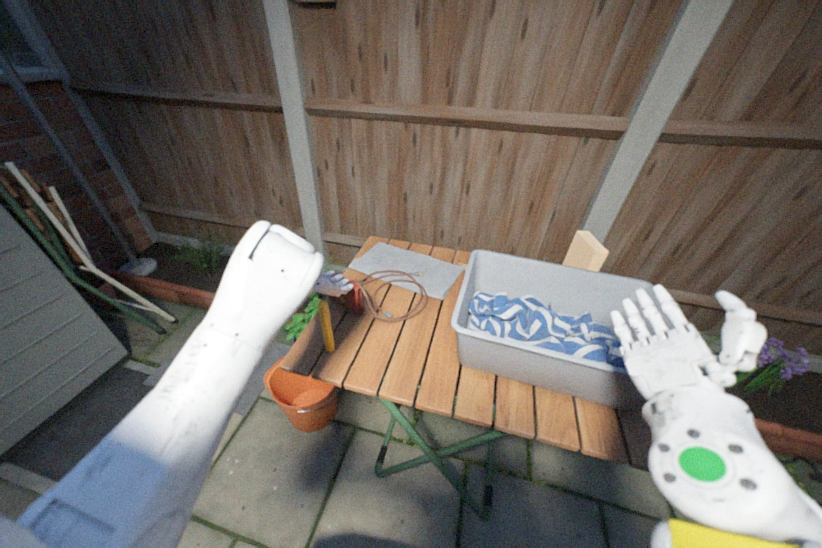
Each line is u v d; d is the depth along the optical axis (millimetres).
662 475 270
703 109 1054
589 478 1176
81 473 267
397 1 1103
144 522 255
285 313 375
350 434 1299
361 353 707
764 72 972
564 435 567
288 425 1320
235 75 1418
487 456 1233
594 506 1107
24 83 1406
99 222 1906
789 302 1337
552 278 765
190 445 291
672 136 1088
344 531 1043
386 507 1096
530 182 1337
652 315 424
